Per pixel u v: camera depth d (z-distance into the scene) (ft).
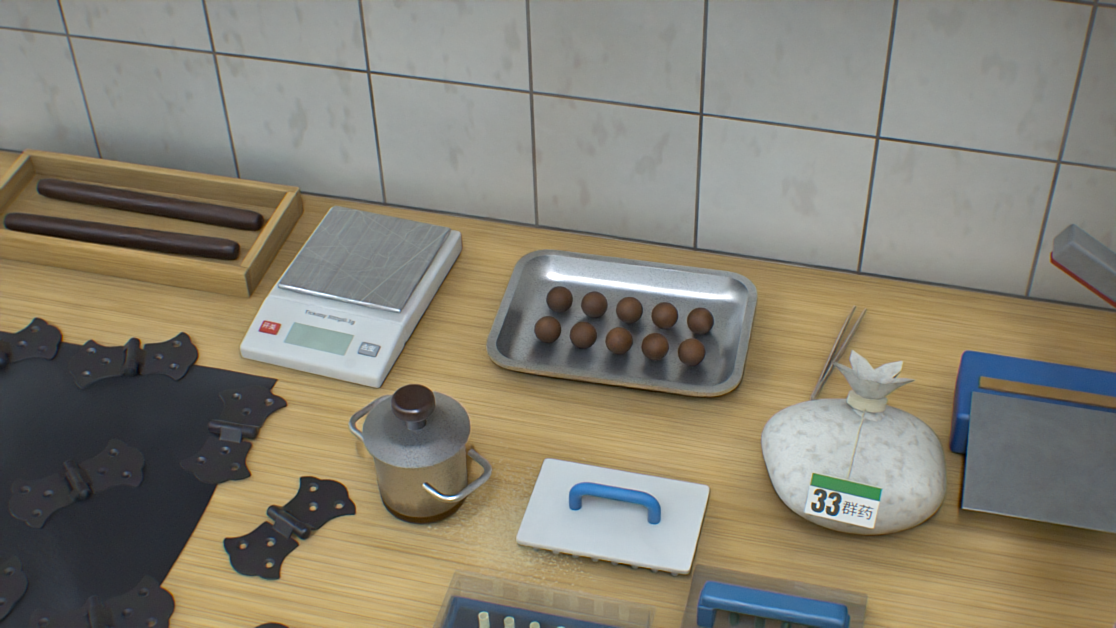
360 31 4.325
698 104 4.214
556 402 4.083
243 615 3.560
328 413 4.060
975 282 4.390
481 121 4.436
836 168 4.244
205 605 3.582
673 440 3.973
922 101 4.033
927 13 3.858
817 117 4.148
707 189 4.402
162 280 4.449
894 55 3.962
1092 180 4.065
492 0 4.150
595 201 4.532
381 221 4.499
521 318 4.303
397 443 3.610
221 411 4.062
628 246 4.574
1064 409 3.802
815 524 3.753
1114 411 3.803
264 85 4.541
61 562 3.675
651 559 3.590
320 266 4.346
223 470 3.891
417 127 4.508
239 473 3.882
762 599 3.388
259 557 3.682
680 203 4.460
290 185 4.786
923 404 4.061
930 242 4.334
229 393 4.102
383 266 4.343
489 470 3.644
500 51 4.256
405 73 4.386
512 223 4.669
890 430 3.647
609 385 4.129
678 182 4.411
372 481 3.876
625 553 3.604
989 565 3.647
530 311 4.339
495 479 3.877
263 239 4.462
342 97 4.500
